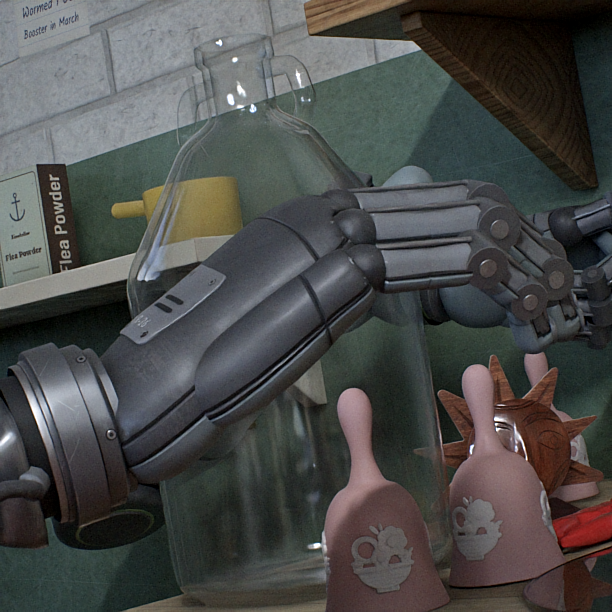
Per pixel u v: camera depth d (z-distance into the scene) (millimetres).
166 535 1652
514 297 594
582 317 635
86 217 1694
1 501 543
